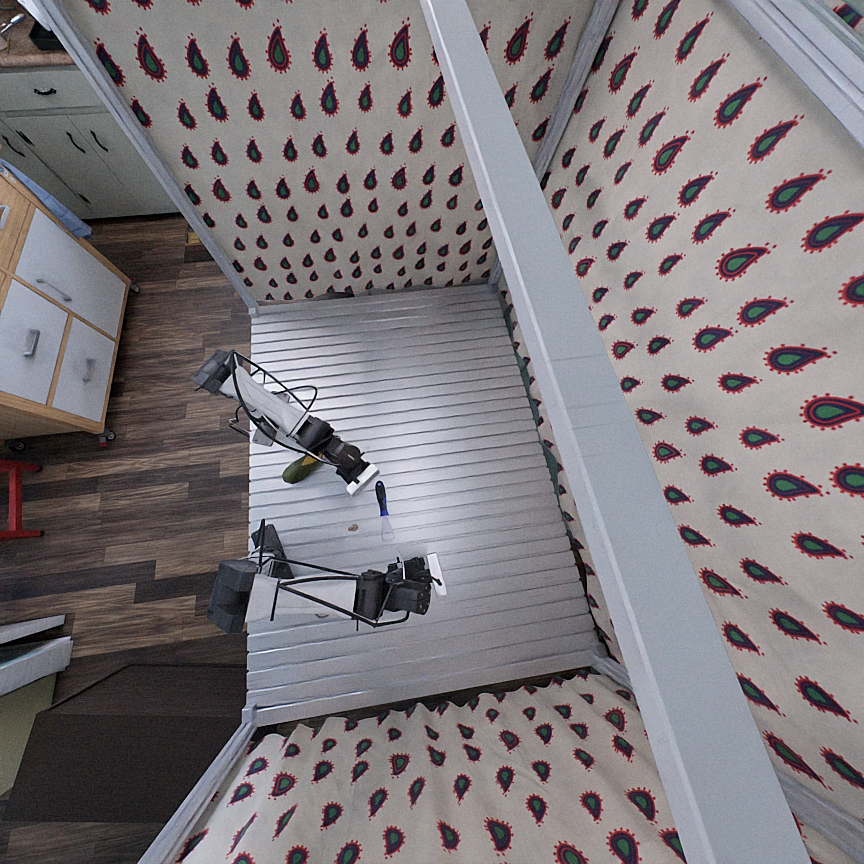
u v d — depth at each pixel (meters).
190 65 0.586
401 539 0.934
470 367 1.125
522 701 0.772
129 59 0.568
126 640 1.542
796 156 0.369
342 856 0.471
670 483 0.590
